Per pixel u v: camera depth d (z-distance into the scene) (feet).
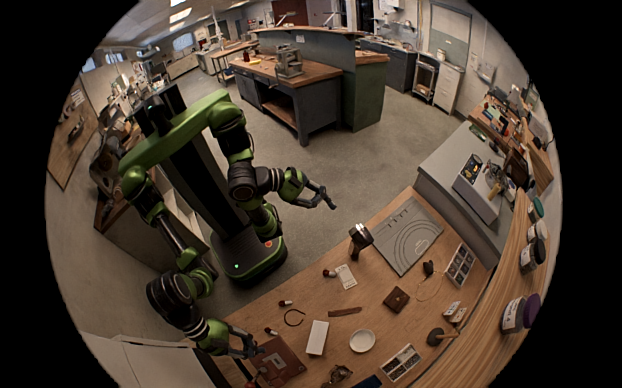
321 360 1.629
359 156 6.706
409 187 2.739
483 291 1.616
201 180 3.038
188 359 1.183
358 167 6.428
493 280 0.684
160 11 3.756
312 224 5.462
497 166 1.609
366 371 1.472
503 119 2.295
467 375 0.381
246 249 4.310
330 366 1.574
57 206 1.056
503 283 0.618
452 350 0.533
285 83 5.246
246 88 8.614
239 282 4.385
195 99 12.098
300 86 5.226
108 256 2.425
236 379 1.447
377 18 7.843
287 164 6.788
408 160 6.445
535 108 1.646
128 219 2.904
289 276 4.726
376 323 1.800
